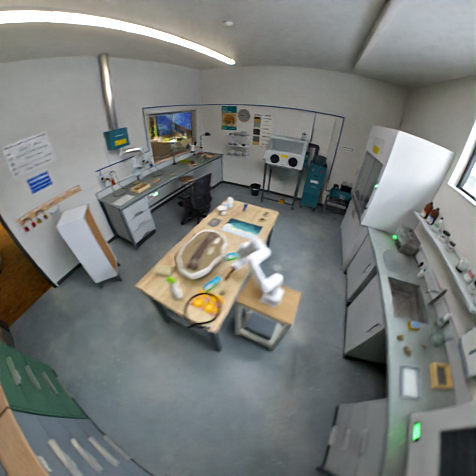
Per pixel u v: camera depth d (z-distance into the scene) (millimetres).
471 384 428
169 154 3669
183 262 1395
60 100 1323
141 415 1030
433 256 1295
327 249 2936
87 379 1149
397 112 2327
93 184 2222
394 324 985
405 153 1383
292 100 3072
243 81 3176
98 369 1263
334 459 672
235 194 4407
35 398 533
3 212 1098
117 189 2622
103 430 826
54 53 907
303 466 760
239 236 1886
